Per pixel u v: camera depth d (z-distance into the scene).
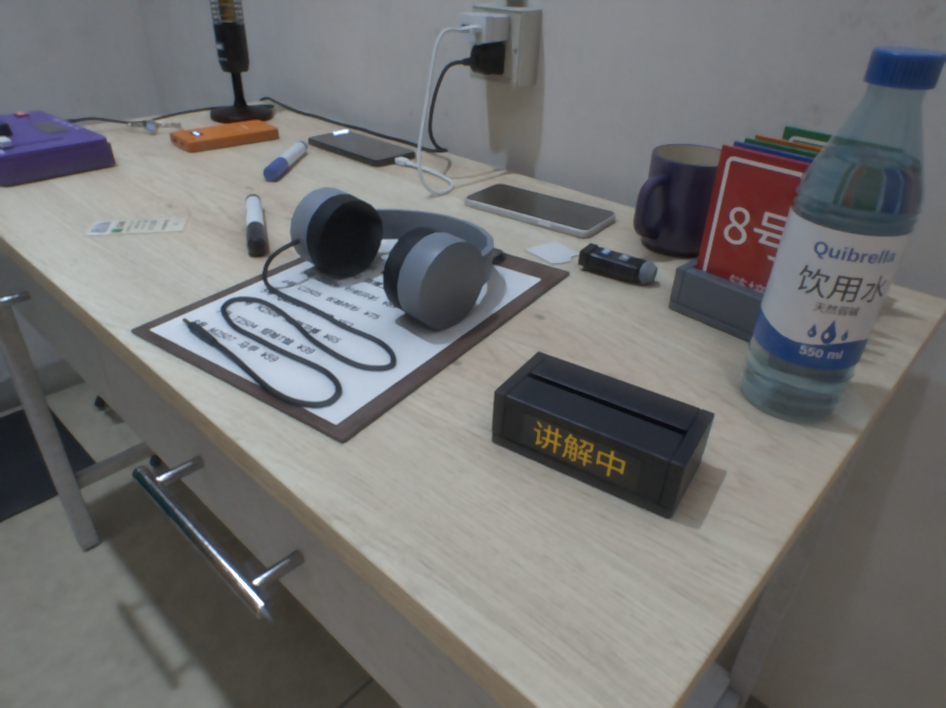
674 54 0.702
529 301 0.549
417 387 0.441
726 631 0.293
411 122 1.016
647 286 0.588
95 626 1.113
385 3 0.963
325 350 0.468
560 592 0.306
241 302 0.529
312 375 0.444
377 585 0.323
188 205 0.726
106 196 0.741
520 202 0.742
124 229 0.659
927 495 0.689
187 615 1.137
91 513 1.329
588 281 0.593
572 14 0.766
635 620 0.294
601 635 0.287
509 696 0.272
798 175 0.447
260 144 0.949
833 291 0.373
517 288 0.567
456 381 0.450
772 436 0.410
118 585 1.185
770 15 0.626
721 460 0.389
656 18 0.701
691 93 0.705
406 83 0.993
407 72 0.983
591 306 0.552
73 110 1.468
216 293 0.542
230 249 0.627
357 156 0.888
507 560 0.320
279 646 1.093
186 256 0.610
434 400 0.431
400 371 0.452
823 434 0.414
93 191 0.754
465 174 0.858
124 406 0.599
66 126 0.858
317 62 1.120
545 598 0.302
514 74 0.812
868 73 0.341
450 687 0.339
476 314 0.525
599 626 0.291
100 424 1.570
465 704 0.334
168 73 1.504
